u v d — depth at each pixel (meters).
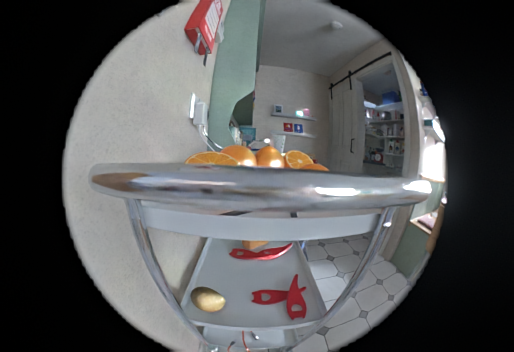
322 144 2.424
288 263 0.497
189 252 0.466
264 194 0.063
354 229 0.161
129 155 0.193
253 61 0.578
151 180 0.061
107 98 0.112
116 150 0.159
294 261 0.507
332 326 0.460
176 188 0.062
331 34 0.968
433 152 0.661
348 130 1.750
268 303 0.314
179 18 0.175
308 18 0.795
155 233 0.274
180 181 0.062
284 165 0.423
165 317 0.210
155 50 0.173
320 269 1.009
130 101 0.167
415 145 0.707
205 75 0.501
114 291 0.100
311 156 2.291
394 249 0.861
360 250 1.168
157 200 0.066
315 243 1.386
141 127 0.216
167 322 0.207
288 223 0.155
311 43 1.280
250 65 0.583
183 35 0.241
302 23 0.911
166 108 0.291
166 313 0.224
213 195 0.062
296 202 0.064
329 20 0.721
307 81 2.175
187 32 0.240
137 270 0.184
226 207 0.067
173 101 0.316
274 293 0.351
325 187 0.063
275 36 1.258
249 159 0.327
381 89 1.844
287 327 0.224
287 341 0.327
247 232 0.157
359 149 1.636
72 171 0.072
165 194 0.063
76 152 0.077
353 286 0.167
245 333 0.381
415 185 0.067
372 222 0.160
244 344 0.300
